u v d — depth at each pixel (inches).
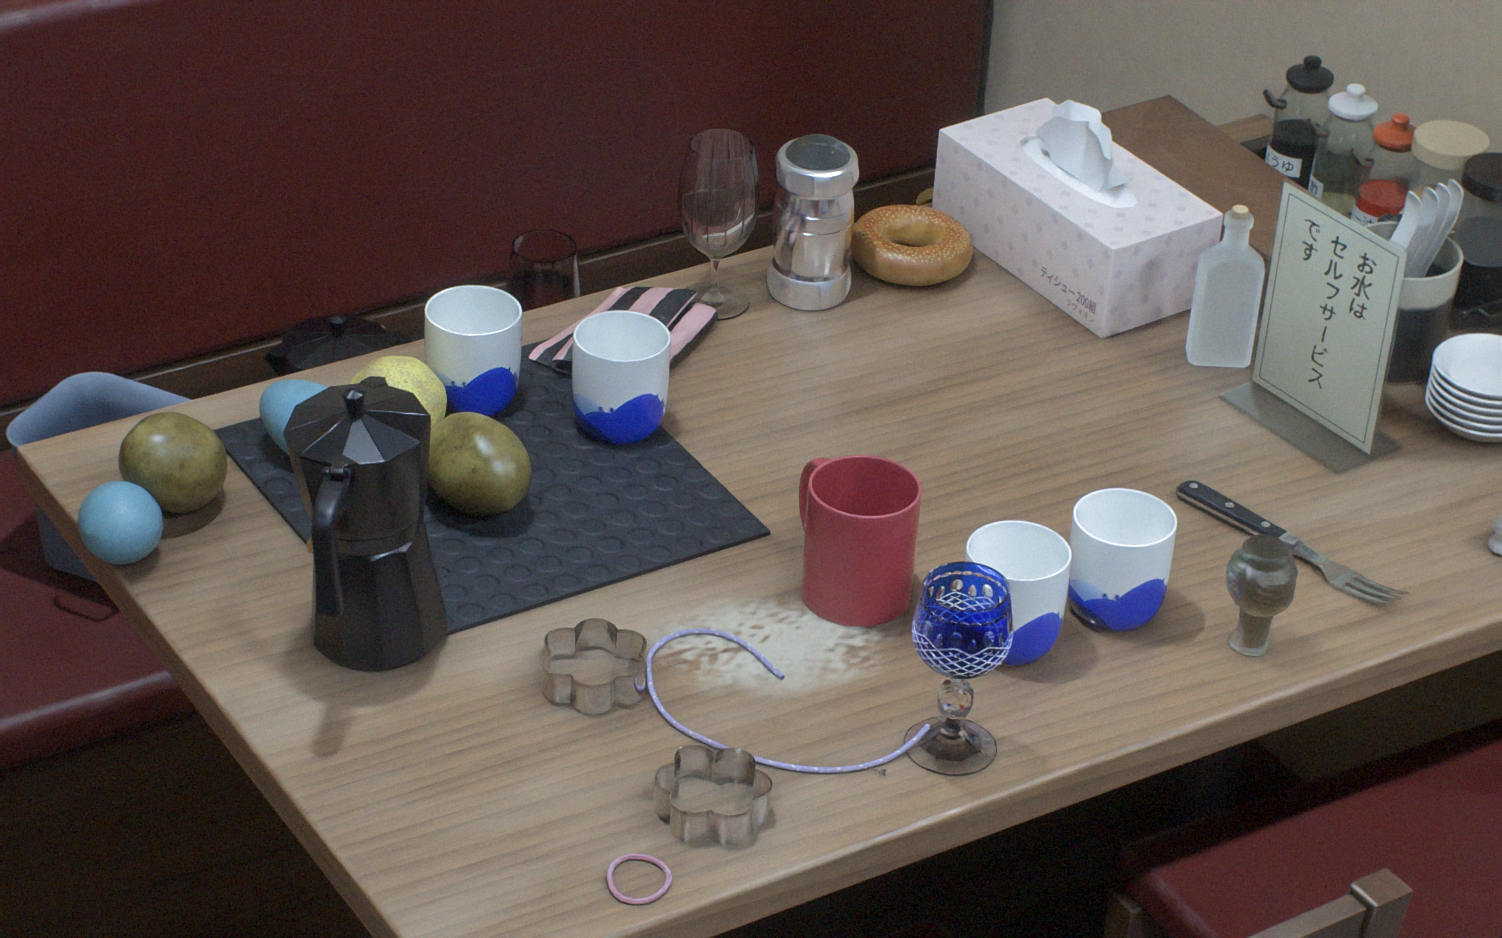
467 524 104.12
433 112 129.42
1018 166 116.94
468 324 109.71
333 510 92.70
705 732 96.86
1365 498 107.84
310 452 94.35
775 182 140.05
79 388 120.58
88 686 115.69
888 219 117.90
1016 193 116.19
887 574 100.27
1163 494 107.49
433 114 129.46
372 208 130.22
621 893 91.24
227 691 97.34
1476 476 109.12
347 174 128.82
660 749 96.16
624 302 113.44
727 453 108.16
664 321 112.27
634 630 100.52
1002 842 137.77
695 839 92.98
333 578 93.36
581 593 101.83
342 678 98.06
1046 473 108.11
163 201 125.23
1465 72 119.24
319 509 92.72
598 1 130.77
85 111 121.66
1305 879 110.00
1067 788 96.61
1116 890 111.64
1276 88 128.05
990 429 109.98
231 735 96.67
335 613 93.88
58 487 104.95
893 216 118.04
